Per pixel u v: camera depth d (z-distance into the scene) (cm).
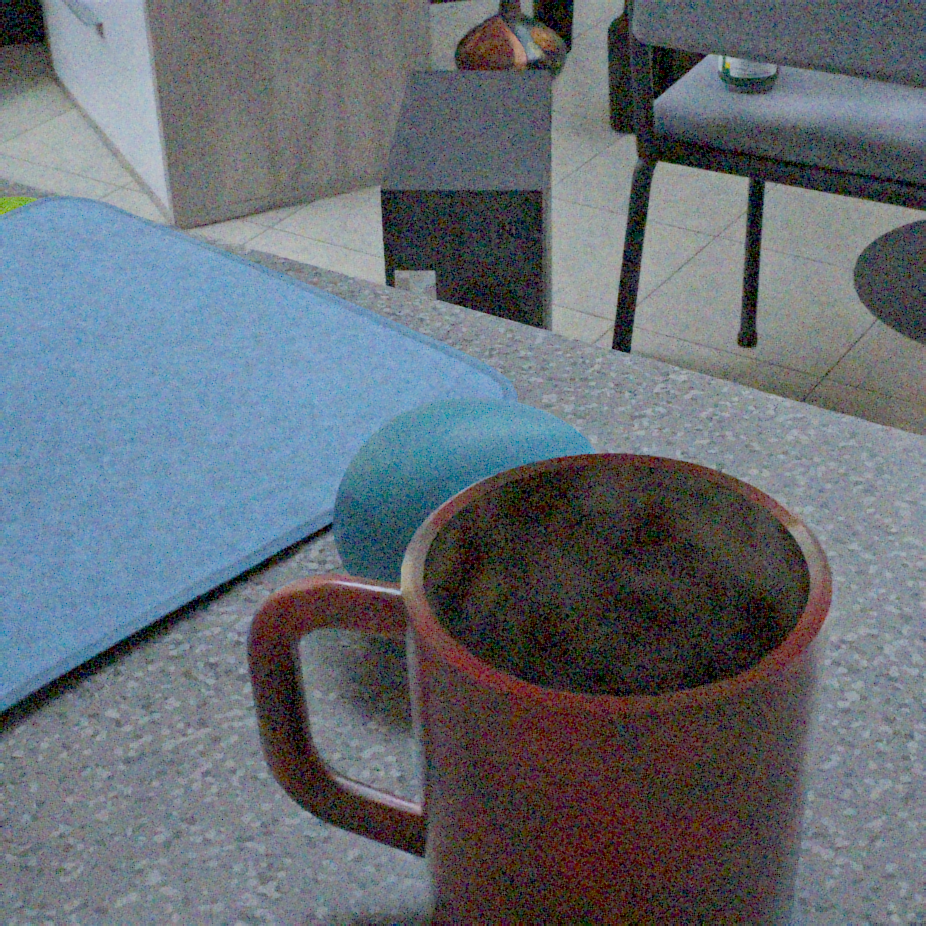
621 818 32.7
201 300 63.6
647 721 31.4
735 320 250.8
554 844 33.4
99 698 46.6
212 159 276.2
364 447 46.8
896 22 168.2
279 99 276.3
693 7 177.6
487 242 195.3
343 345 60.6
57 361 60.3
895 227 273.4
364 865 41.4
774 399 57.8
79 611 48.7
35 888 41.1
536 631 39.7
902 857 41.1
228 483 53.6
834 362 240.3
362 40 277.6
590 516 38.4
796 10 172.4
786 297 255.9
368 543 45.3
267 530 51.8
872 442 55.5
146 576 49.9
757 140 187.9
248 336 61.3
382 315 63.3
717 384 58.7
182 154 273.7
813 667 33.3
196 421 56.8
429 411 46.5
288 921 40.0
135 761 44.5
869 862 41.0
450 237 195.5
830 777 43.3
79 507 52.8
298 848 41.9
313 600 36.2
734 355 242.7
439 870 36.6
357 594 36.1
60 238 68.1
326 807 39.2
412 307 63.7
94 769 44.3
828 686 46.1
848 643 47.5
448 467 45.0
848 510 52.5
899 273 257.9
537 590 39.1
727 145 190.2
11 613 48.7
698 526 37.9
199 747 44.9
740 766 32.7
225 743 45.0
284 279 64.9
